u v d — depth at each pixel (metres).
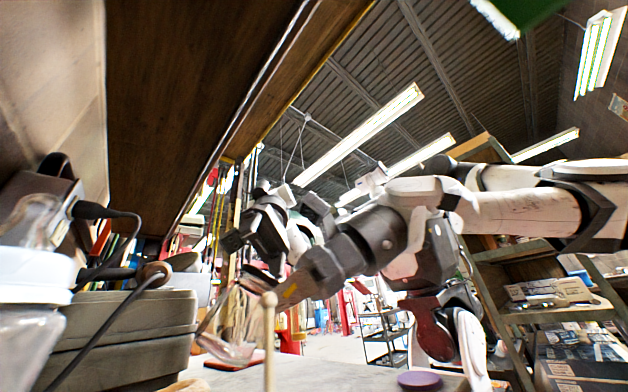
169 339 0.316
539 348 1.073
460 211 0.270
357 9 0.547
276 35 0.176
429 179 0.306
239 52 0.214
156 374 0.289
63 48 0.247
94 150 0.456
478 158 1.459
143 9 0.174
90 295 0.285
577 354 0.920
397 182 0.318
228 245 0.392
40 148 0.270
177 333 0.324
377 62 3.408
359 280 6.934
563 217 0.236
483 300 1.115
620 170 0.227
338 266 0.202
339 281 0.201
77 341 0.253
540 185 0.285
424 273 0.513
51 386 0.190
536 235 0.257
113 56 0.202
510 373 0.966
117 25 0.181
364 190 0.726
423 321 0.523
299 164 5.650
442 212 0.603
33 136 0.249
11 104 0.203
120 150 0.312
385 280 0.601
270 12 0.187
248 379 0.309
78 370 0.246
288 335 2.372
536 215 0.246
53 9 0.211
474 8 2.823
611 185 0.234
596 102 3.486
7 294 0.075
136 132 0.286
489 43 3.265
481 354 0.448
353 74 3.553
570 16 2.921
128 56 0.203
